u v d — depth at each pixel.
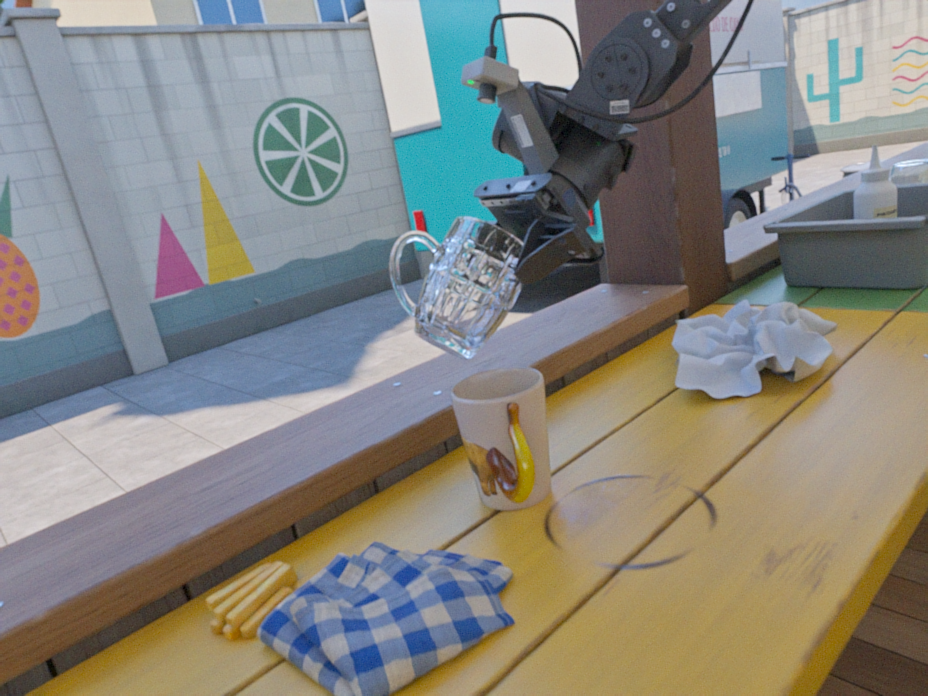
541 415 0.539
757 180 5.701
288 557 0.548
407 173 5.227
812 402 0.642
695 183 0.978
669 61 0.516
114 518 0.565
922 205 1.112
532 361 0.765
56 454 3.928
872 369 0.690
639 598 0.422
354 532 0.567
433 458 0.691
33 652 0.441
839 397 0.642
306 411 3.832
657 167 0.952
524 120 0.557
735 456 0.571
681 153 0.944
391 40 4.874
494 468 0.529
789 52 12.946
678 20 0.517
